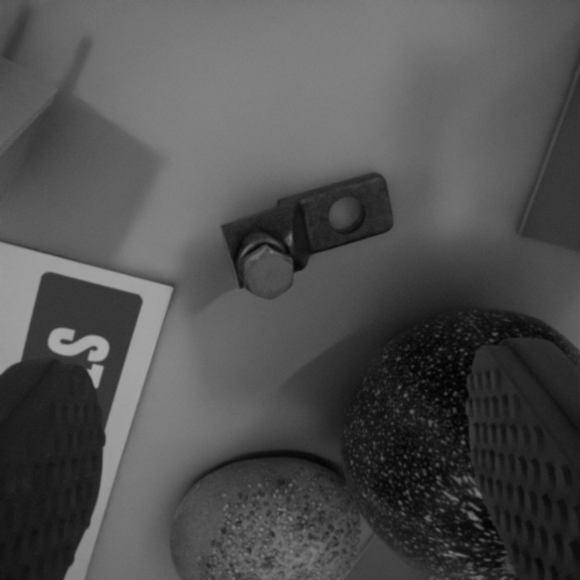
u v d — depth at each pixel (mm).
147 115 214
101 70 207
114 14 201
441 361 209
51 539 82
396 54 224
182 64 211
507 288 266
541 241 258
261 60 216
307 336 255
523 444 78
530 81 237
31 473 79
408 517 203
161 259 232
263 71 217
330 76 222
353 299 253
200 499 251
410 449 202
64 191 217
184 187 225
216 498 248
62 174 215
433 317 234
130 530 270
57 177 215
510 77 235
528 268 265
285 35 214
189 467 265
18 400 85
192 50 210
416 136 236
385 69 225
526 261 263
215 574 246
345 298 252
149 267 232
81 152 214
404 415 206
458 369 204
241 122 221
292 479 252
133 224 226
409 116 233
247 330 249
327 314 253
